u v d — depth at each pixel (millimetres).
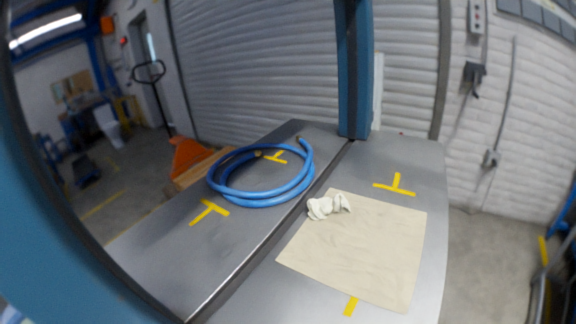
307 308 242
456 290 739
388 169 493
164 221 420
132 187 2007
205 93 2238
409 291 230
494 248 841
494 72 751
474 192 1127
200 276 299
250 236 369
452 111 1029
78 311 71
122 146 3241
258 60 1636
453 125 1060
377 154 561
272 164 582
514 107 742
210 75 2039
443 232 301
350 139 686
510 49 615
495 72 747
